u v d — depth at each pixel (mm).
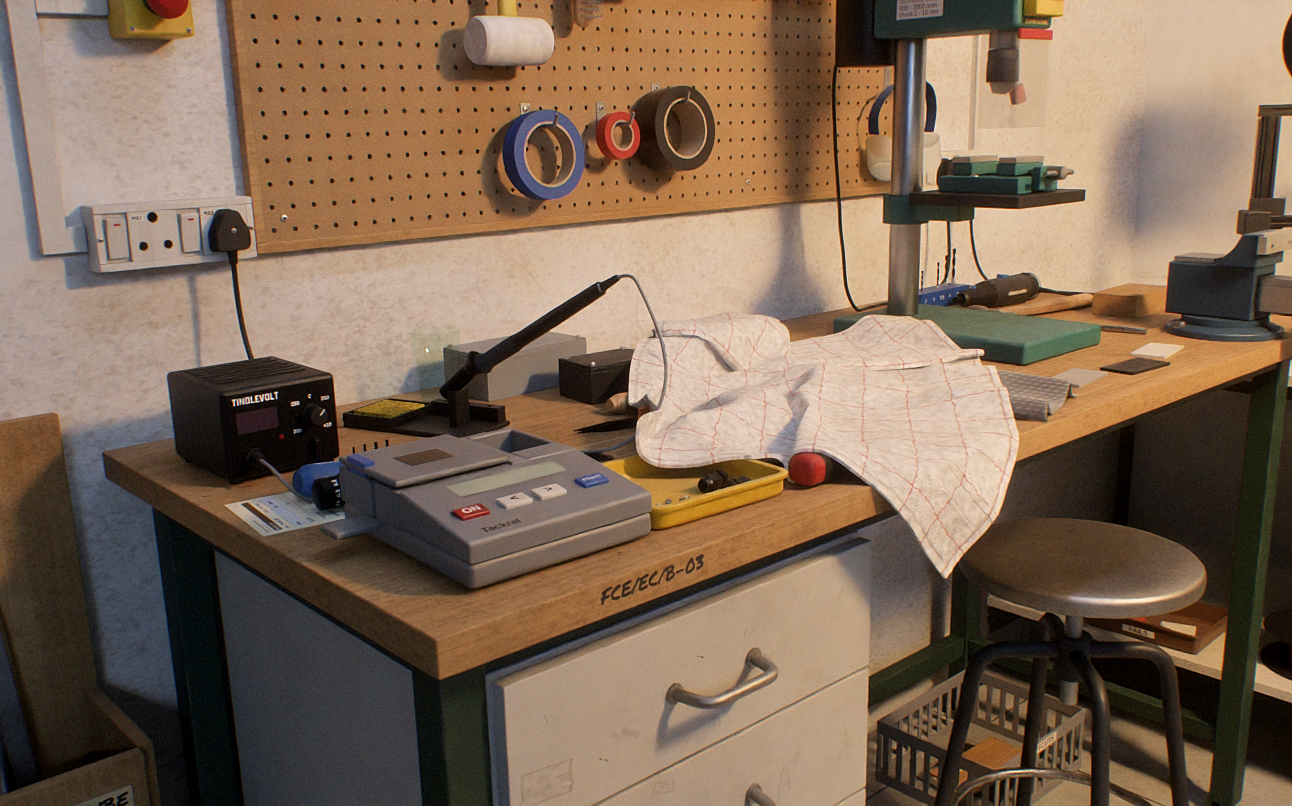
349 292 1418
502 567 848
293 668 1142
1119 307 1869
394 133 1406
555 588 846
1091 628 2276
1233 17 2474
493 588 849
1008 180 1556
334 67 1342
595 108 1600
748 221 1857
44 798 1073
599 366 1382
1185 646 2157
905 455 1127
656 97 1611
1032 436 1236
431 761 868
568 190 1525
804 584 1078
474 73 1465
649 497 928
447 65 1438
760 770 1080
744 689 981
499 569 846
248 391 1096
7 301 1171
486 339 1562
